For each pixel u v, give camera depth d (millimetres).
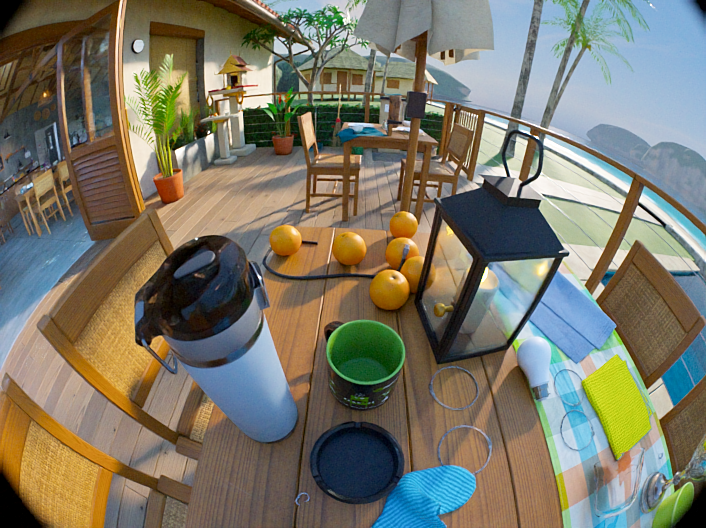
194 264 143
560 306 462
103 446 537
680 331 297
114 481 426
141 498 431
